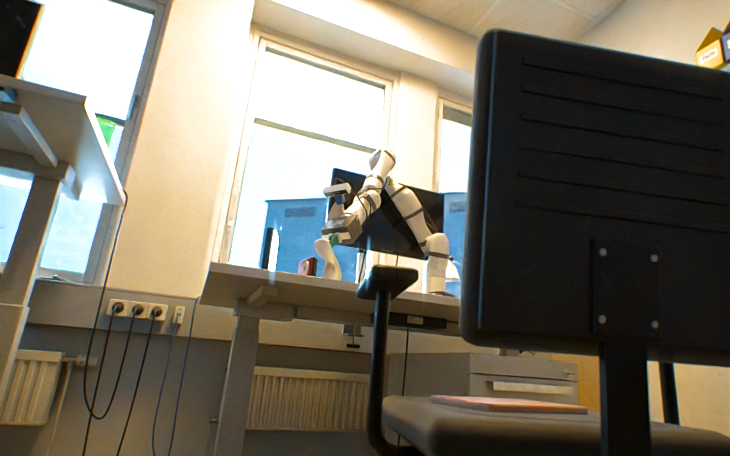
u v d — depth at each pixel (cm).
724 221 64.1
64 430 165.8
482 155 61.4
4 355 120.9
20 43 150.4
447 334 181.7
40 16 155.2
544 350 59.6
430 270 181.4
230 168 236.1
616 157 62.5
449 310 140.7
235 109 244.9
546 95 62.5
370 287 79.5
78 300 167.1
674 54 229.0
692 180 64.3
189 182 204.8
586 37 290.5
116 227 188.5
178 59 216.3
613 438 55.7
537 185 60.3
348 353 215.6
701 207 63.8
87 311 167.4
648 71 66.0
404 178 274.8
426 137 288.9
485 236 58.3
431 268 181.4
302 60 272.4
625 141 63.5
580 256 59.7
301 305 155.7
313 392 195.3
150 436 176.0
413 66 289.4
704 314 61.3
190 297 182.6
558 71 63.6
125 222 190.4
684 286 61.4
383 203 191.8
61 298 165.1
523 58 62.7
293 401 191.1
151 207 195.8
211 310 184.6
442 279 180.8
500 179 59.6
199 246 200.0
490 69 63.4
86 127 114.1
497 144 60.3
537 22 285.9
